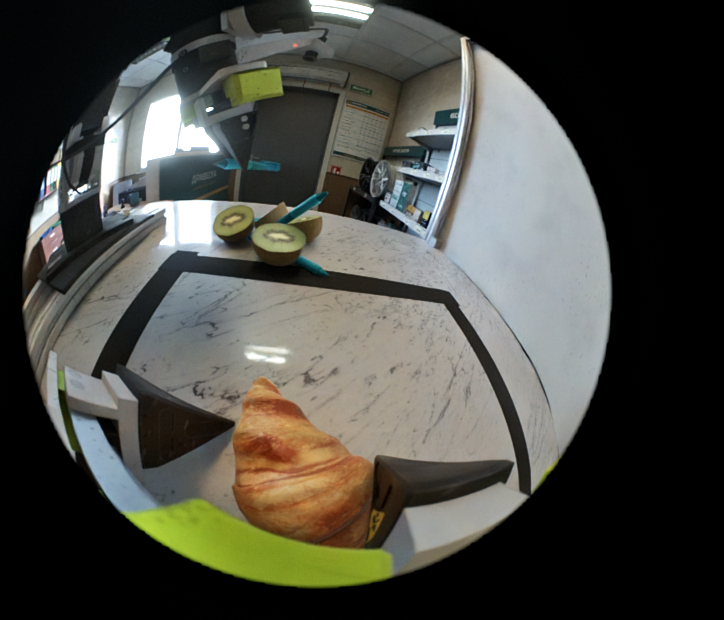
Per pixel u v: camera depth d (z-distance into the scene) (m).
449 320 0.210
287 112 1.730
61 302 0.056
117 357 0.083
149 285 0.150
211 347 0.123
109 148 0.884
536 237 0.170
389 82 1.288
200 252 0.216
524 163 0.147
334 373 0.130
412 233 1.461
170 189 0.974
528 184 0.158
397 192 1.159
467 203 0.364
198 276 0.180
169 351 0.108
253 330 0.145
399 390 0.125
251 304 0.167
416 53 0.496
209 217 0.319
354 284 0.226
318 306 0.183
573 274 0.084
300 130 1.917
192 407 0.061
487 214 0.306
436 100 0.854
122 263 0.162
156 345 0.107
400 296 0.228
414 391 0.125
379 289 0.229
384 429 0.099
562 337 0.103
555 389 0.084
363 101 1.541
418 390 0.126
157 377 0.089
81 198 0.076
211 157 1.416
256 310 0.162
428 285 0.273
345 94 1.475
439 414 0.108
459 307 0.244
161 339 0.112
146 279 0.155
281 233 0.208
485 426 0.092
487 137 0.225
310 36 0.576
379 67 1.057
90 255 0.104
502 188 0.240
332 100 1.638
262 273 0.206
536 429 0.063
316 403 0.109
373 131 1.814
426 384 0.131
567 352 0.082
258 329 0.147
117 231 0.154
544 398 0.098
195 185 1.325
